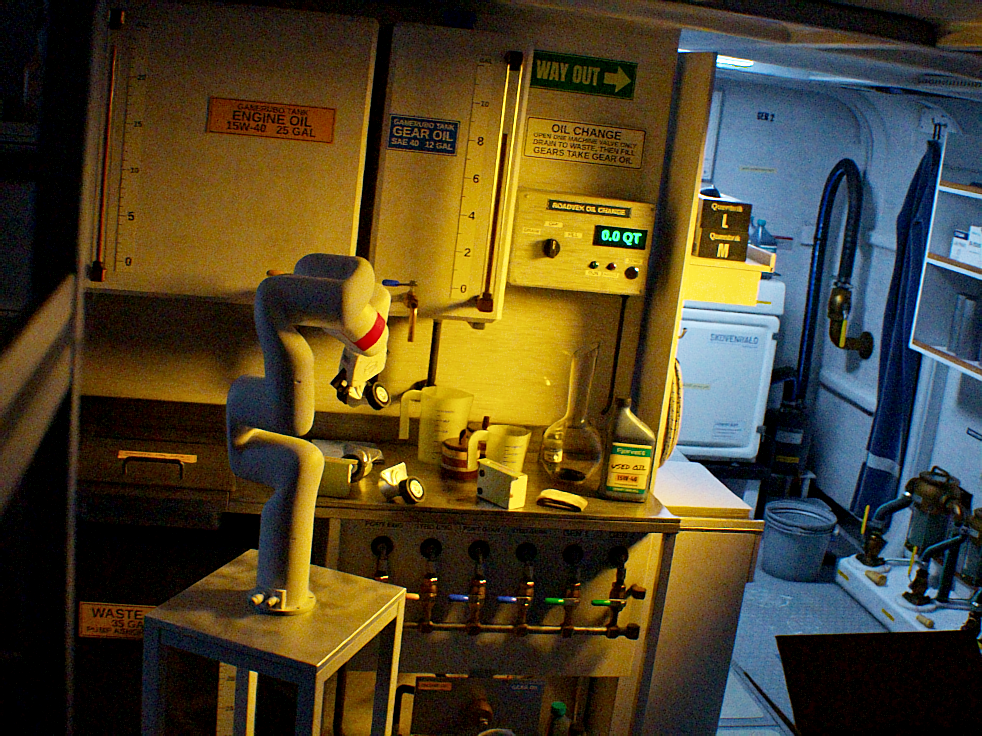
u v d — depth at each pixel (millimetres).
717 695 3198
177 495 2512
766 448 5638
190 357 2928
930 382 4782
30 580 744
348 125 2574
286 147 2562
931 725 1618
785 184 5632
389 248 2650
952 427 4729
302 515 2210
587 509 2738
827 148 5628
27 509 733
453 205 2653
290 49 2516
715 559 3101
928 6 1833
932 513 4536
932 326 4583
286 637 2141
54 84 680
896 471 5081
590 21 2908
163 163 2524
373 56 2557
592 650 2850
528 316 3053
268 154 2559
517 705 2840
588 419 3144
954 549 4421
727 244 2949
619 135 2983
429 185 2634
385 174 2612
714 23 2602
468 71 2592
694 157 2877
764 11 1988
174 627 2134
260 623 2181
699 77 2875
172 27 2463
